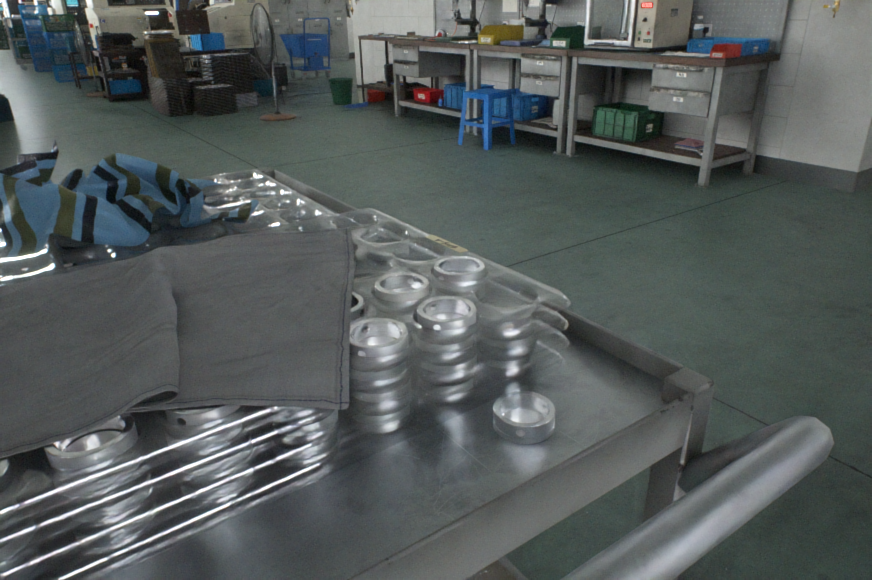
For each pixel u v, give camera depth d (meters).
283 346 0.382
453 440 0.404
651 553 0.267
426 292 0.464
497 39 5.529
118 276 0.502
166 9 9.654
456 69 6.735
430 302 0.440
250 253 0.540
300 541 0.330
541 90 5.143
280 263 0.519
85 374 0.356
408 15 7.414
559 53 4.863
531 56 5.092
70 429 0.310
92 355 0.376
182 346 0.384
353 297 0.451
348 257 0.527
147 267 0.463
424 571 0.312
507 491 0.337
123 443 0.307
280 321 0.412
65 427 0.312
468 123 5.457
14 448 0.298
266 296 0.459
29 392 0.341
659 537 0.274
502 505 0.332
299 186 0.937
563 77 4.924
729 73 3.938
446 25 6.835
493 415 0.412
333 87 7.844
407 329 0.402
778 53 4.119
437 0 6.852
